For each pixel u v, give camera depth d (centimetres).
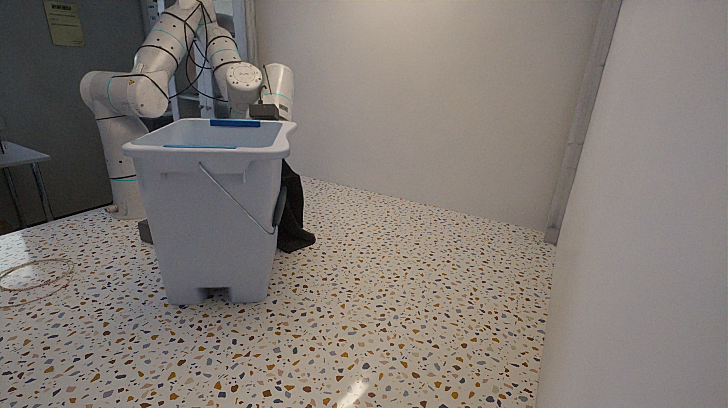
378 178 143.1
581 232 52.9
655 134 24.1
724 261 11.5
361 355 64.7
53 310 71.6
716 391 10.2
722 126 14.1
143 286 80.4
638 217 23.2
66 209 299.6
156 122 294.1
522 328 73.7
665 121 22.5
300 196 100.2
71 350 62.5
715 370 10.5
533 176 115.1
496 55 110.1
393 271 91.3
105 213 114.7
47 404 52.9
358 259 96.0
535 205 117.4
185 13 112.7
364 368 62.0
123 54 310.9
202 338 66.6
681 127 19.1
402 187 139.1
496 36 108.7
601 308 27.3
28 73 260.5
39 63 264.5
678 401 12.2
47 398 53.8
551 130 108.8
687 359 12.3
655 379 14.5
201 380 58.1
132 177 108.9
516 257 101.3
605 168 44.3
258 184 66.4
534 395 58.6
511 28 106.2
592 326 29.0
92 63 292.9
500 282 89.1
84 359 60.8
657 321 15.8
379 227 115.2
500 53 109.5
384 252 100.2
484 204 125.4
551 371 47.7
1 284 78.5
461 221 122.9
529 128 111.6
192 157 60.6
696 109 17.5
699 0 21.6
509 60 108.8
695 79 18.7
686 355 12.4
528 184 116.5
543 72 105.5
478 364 64.1
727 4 16.8
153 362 61.0
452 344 68.4
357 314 75.1
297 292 81.1
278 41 147.2
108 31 297.6
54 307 72.5
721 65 15.7
